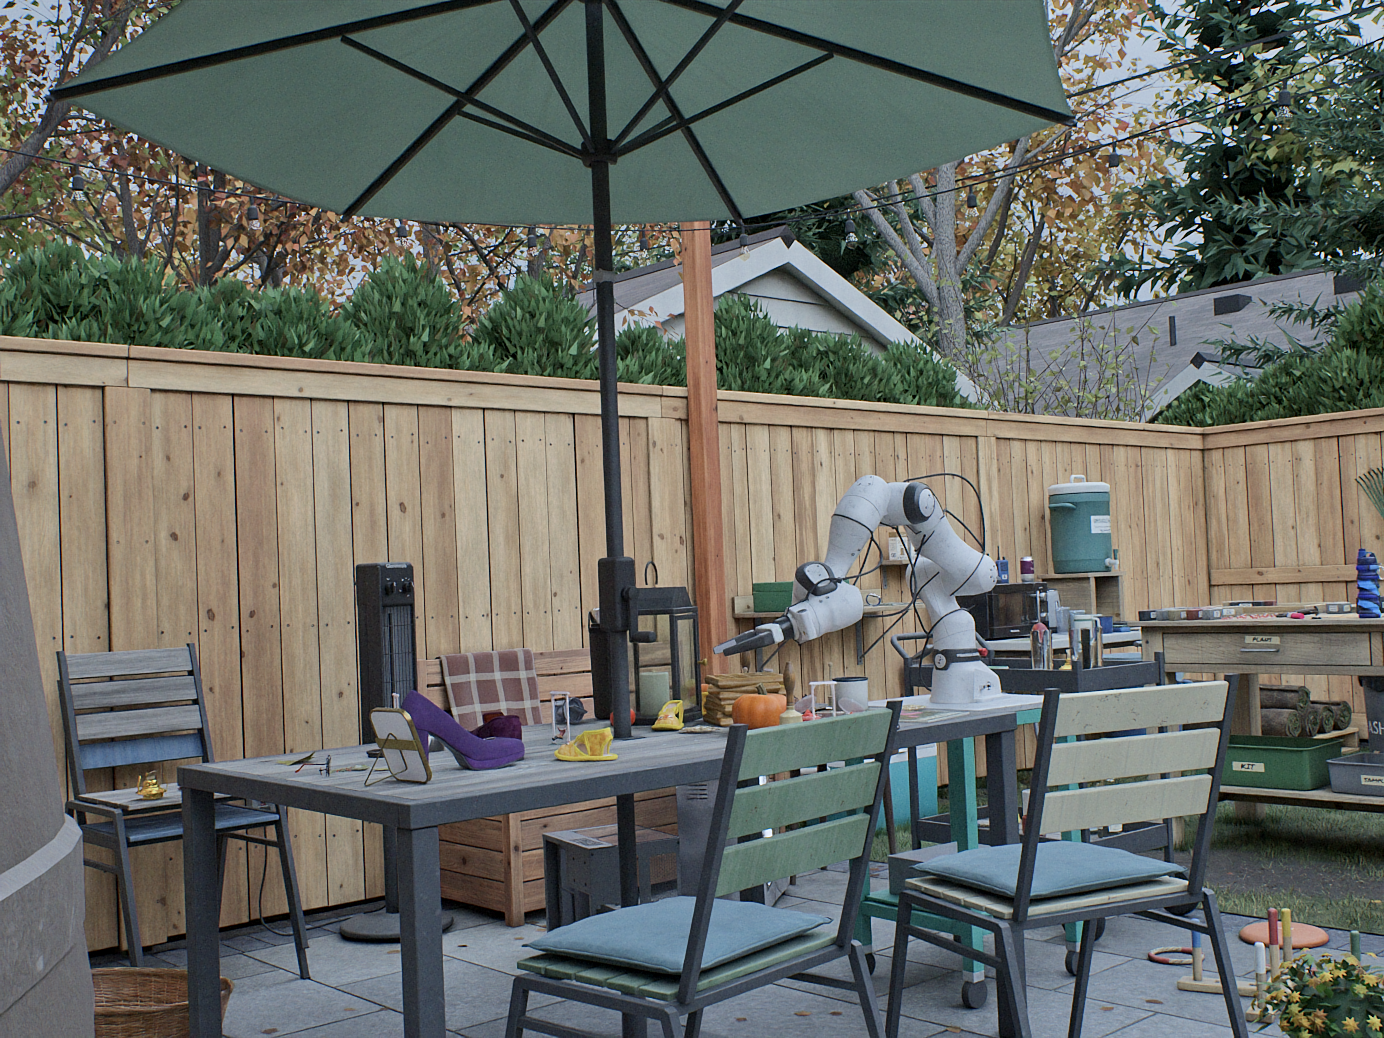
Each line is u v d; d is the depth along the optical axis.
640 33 3.429
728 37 3.372
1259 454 8.600
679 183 4.056
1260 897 4.554
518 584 5.457
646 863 4.197
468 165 3.864
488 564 5.372
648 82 3.622
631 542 5.832
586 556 5.676
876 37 3.168
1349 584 8.210
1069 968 3.801
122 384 4.489
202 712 4.474
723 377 7.894
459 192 3.974
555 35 3.414
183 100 3.160
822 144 3.742
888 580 6.861
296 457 4.883
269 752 4.761
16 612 0.347
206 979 2.919
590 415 5.728
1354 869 4.938
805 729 2.240
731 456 6.230
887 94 3.475
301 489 4.889
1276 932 3.548
